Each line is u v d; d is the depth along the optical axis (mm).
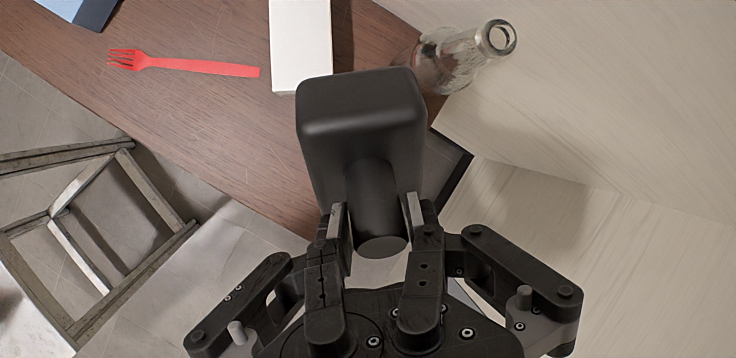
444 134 1282
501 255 133
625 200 612
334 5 476
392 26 490
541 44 342
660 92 277
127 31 443
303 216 511
